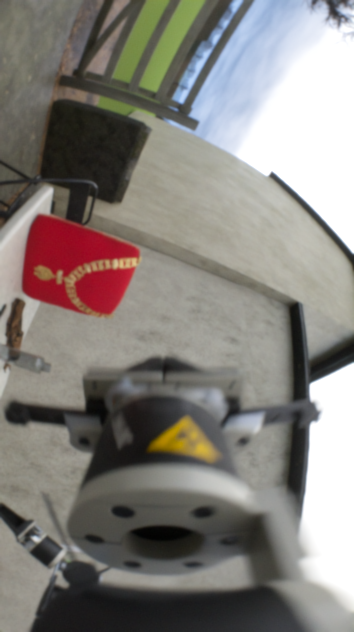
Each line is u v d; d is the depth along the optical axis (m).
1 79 0.785
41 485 0.979
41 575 0.662
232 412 0.114
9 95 0.947
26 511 0.863
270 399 1.898
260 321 2.441
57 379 1.352
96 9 0.948
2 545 0.691
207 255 2.451
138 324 1.814
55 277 0.687
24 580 0.605
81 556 0.811
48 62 1.048
